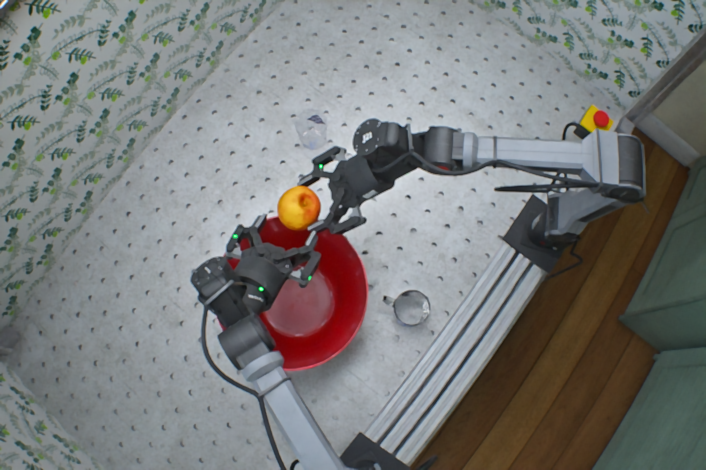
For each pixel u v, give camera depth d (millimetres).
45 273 1121
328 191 1178
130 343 1098
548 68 1256
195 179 1184
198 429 1058
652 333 1742
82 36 793
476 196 1177
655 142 2036
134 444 1047
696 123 1775
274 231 1050
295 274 824
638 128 2045
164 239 1152
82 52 819
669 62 988
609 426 1771
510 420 1784
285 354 1035
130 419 1060
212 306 688
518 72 1251
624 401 1792
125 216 1164
